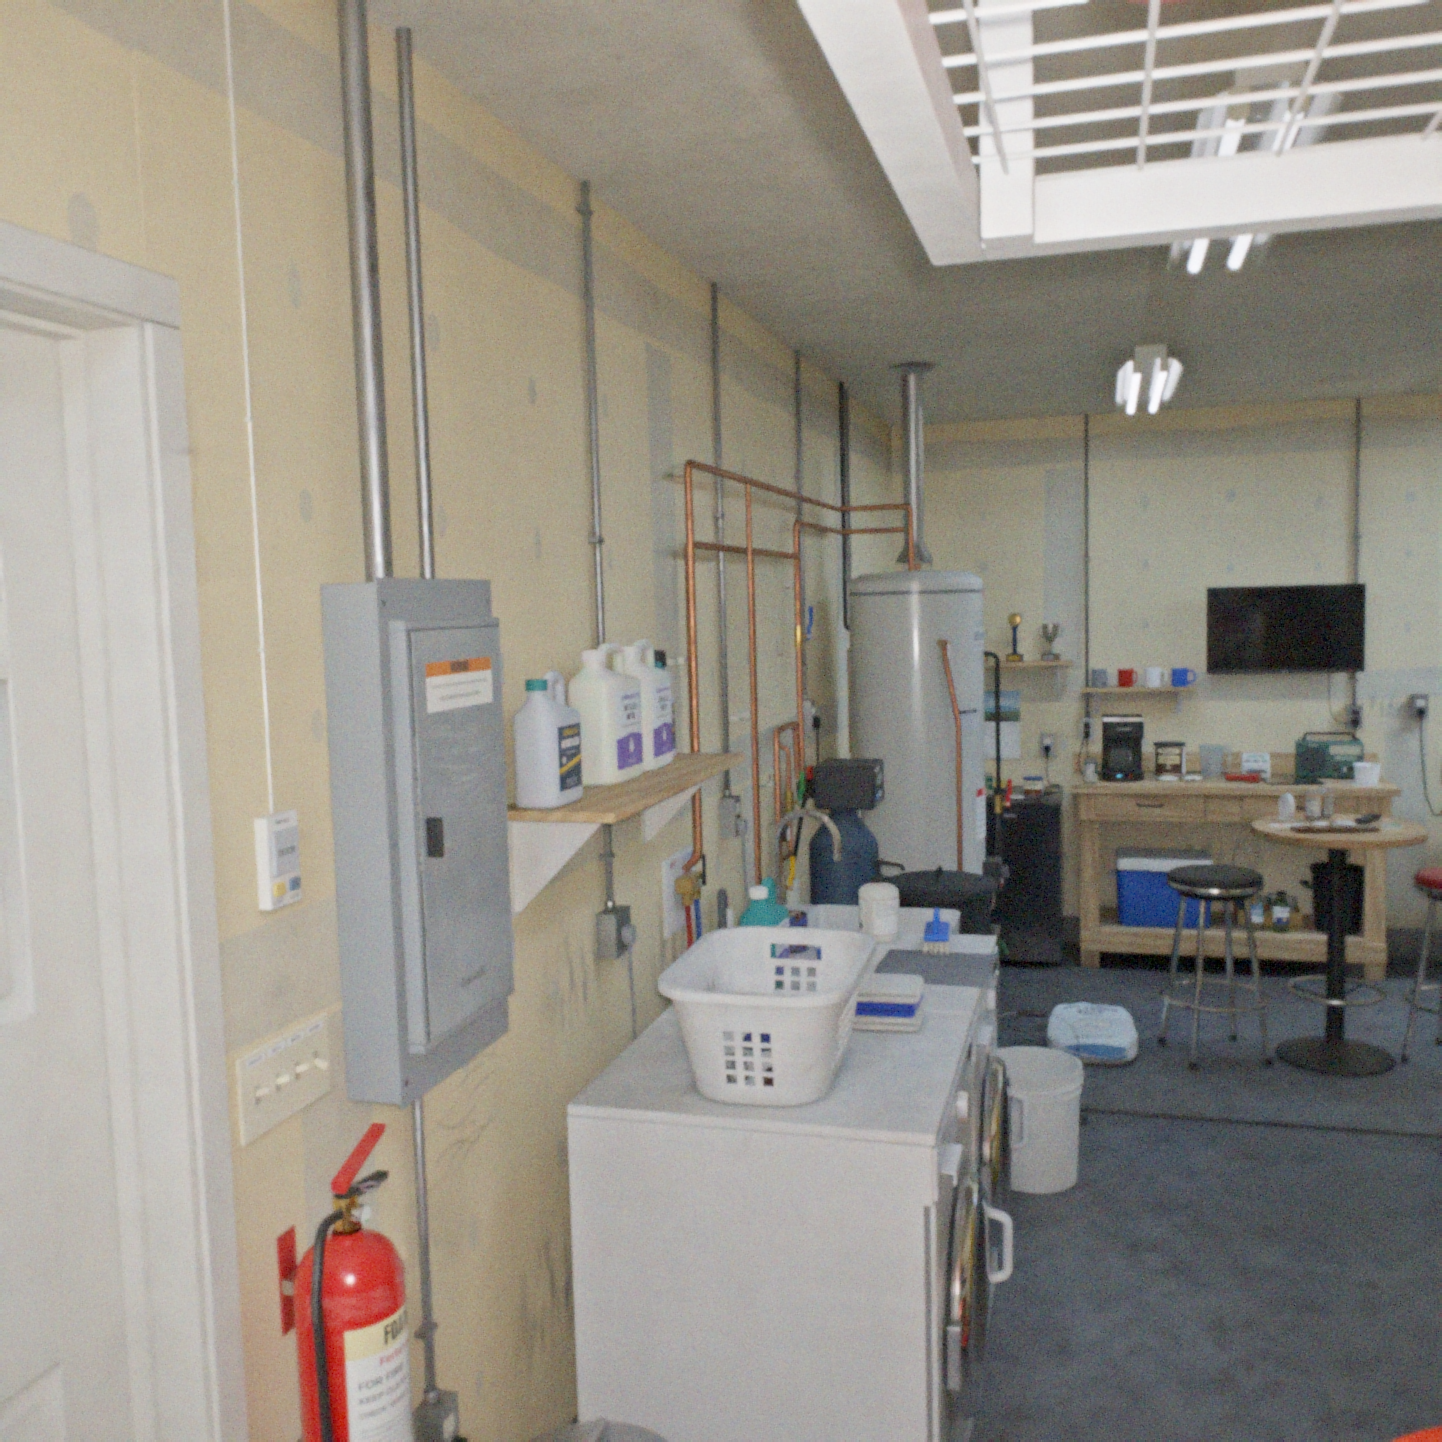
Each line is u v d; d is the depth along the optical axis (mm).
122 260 1527
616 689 2754
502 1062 2512
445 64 2240
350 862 1952
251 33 1774
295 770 1869
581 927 2894
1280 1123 4664
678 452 3563
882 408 6454
